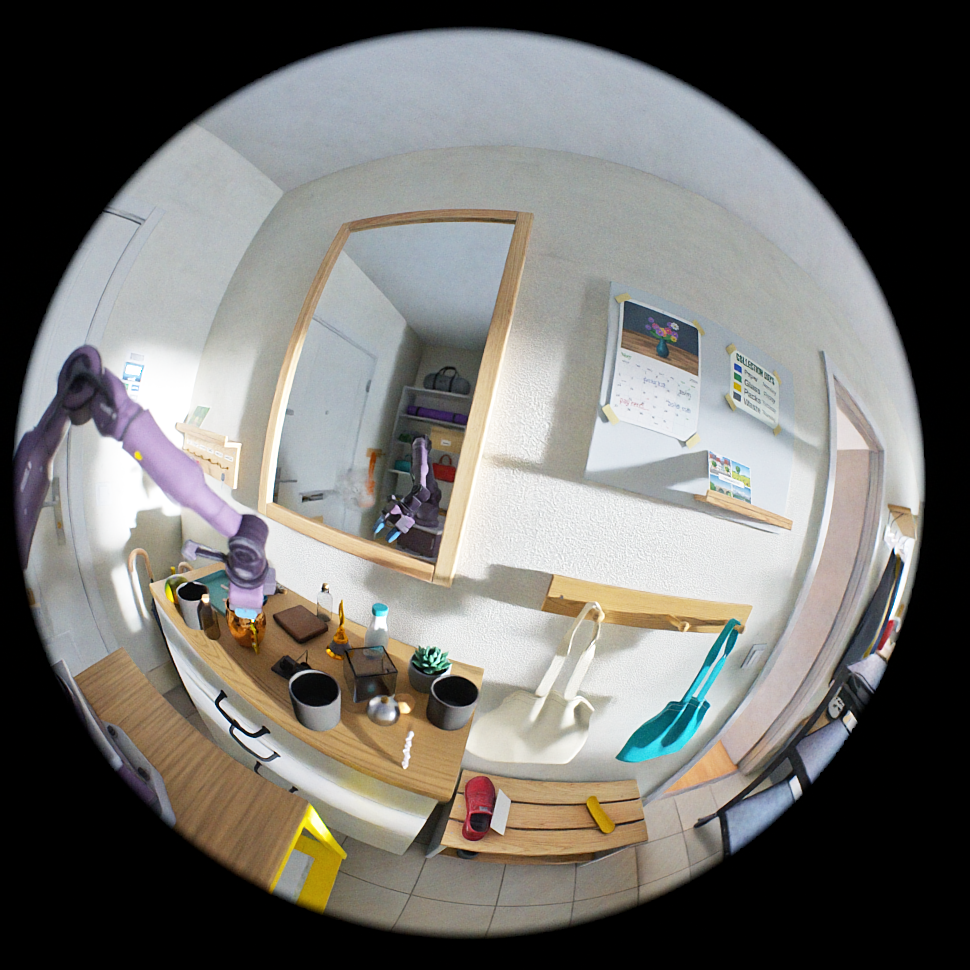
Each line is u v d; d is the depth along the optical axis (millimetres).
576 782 565
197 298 603
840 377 294
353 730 322
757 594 450
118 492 470
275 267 658
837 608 398
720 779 452
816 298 280
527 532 559
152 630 582
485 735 525
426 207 553
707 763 643
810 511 396
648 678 519
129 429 129
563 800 468
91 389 73
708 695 478
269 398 665
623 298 476
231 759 178
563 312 518
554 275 514
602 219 472
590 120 263
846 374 280
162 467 171
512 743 507
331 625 589
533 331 533
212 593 489
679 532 499
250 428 685
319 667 441
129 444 135
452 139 476
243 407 690
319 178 620
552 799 477
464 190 530
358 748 288
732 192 245
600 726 546
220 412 718
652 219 439
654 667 516
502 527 568
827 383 332
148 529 633
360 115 297
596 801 430
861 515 362
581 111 233
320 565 656
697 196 373
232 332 702
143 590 576
